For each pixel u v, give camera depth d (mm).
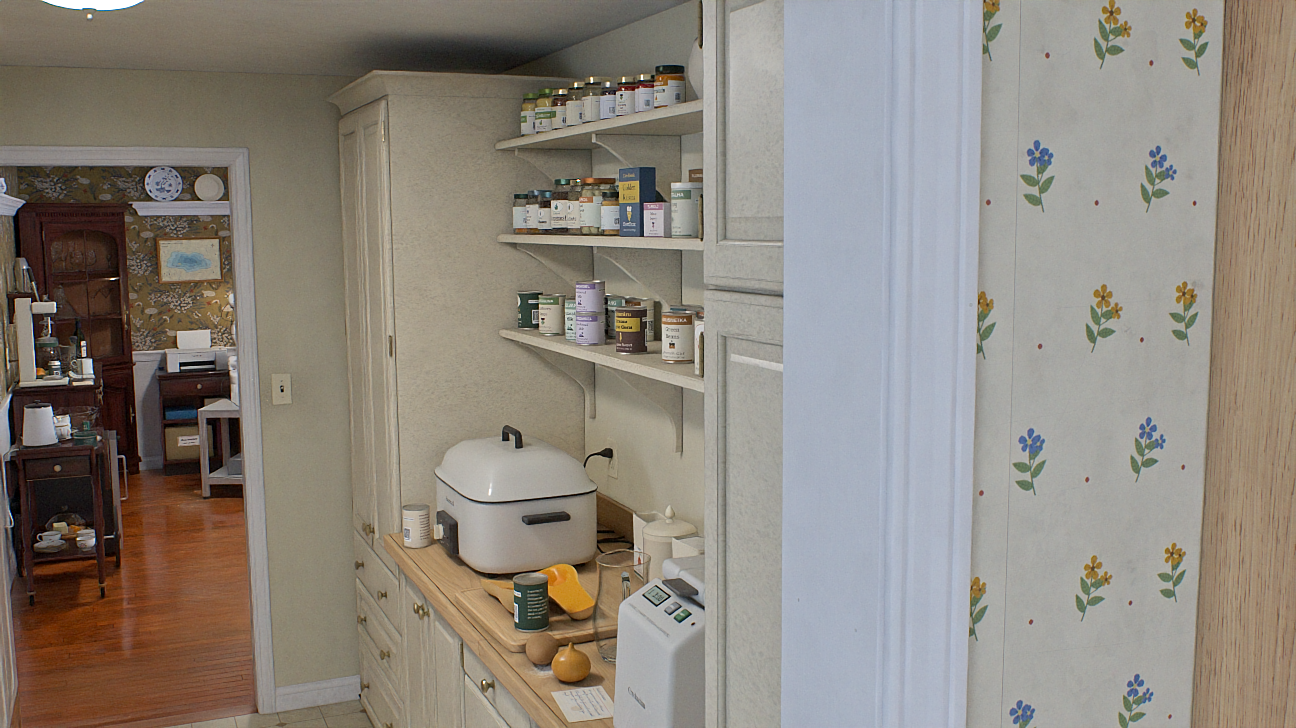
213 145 4221
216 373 8760
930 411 751
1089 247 806
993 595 803
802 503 843
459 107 3506
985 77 756
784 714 883
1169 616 875
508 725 2639
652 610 2024
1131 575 854
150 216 8857
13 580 6194
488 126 3547
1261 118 811
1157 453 852
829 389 803
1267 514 825
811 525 833
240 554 6682
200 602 5831
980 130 738
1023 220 780
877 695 773
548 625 2654
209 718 4443
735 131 1527
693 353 2699
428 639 3255
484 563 3068
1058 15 775
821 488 819
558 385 3723
